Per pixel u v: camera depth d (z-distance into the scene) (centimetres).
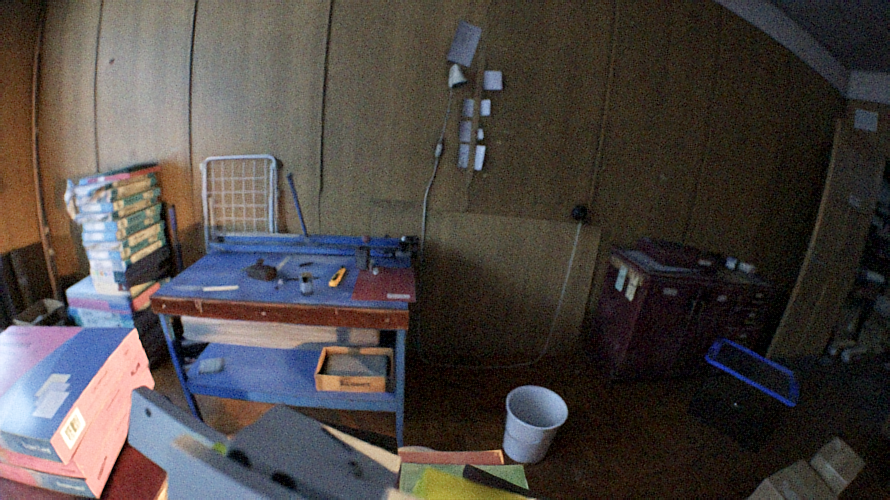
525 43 157.2
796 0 122.1
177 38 129.2
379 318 112.0
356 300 115.0
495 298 213.2
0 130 89.0
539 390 159.7
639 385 208.4
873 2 70.0
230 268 127.6
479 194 189.7
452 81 154.2
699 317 183.1
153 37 124.9
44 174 138.0
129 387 50.7
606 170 190.2
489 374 208.9
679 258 178.3
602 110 175.2
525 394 160.6
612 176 192.0
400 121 169.1
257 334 145.4
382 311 111.0
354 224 189.1
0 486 23.7
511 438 147.6
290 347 150.0
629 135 182.2
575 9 149.9
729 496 126.1
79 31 106.0
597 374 217.1
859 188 157.0
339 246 155.7
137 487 40.1
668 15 151.2
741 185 201.1
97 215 120.9
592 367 224.1
